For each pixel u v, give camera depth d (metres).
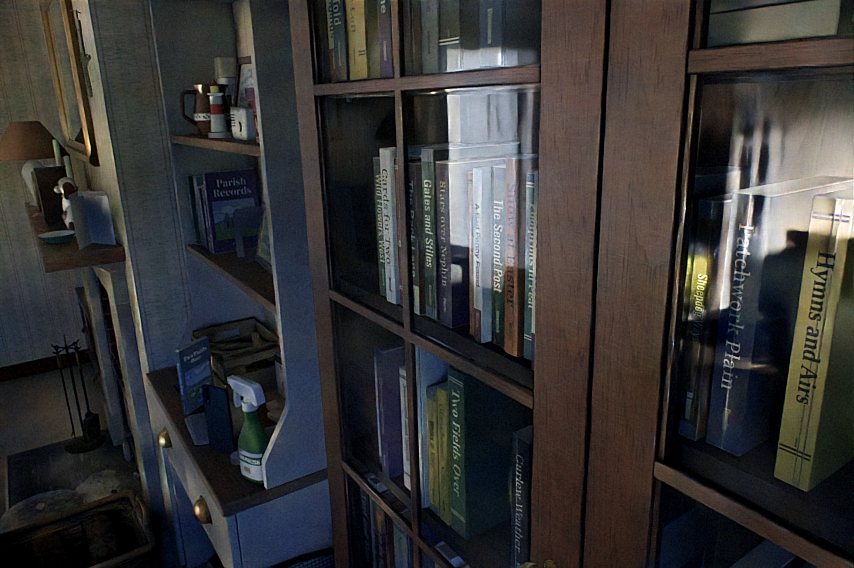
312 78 0.798
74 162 2.754
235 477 1.343
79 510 2.105
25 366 3.872
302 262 1.230
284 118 1.148
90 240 1.910
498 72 0.504
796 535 0.363
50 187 2.231
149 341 1.893
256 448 1.292
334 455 0.973
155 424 2.001
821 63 0.308
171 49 1.721
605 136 0.427
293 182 1.184
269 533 1.322
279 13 1.102
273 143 1.146
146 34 1.712
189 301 1.935
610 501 0.485
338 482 0.979
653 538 0.460
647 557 0.466
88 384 3.756
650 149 0.399
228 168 1.877
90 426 3.051
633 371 0.443
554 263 0.490
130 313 1.987
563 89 0.451
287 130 1.156
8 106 3.556
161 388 1.782
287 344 1.250
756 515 0.382
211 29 1.767
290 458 1.311
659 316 0.416
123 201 1.770
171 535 2.180
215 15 1.765
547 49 0.457
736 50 0.342
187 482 1.611
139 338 1.954
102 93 1.687
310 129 0.831
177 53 1.731
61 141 3.737
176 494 2.007
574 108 0.446
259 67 1.103
